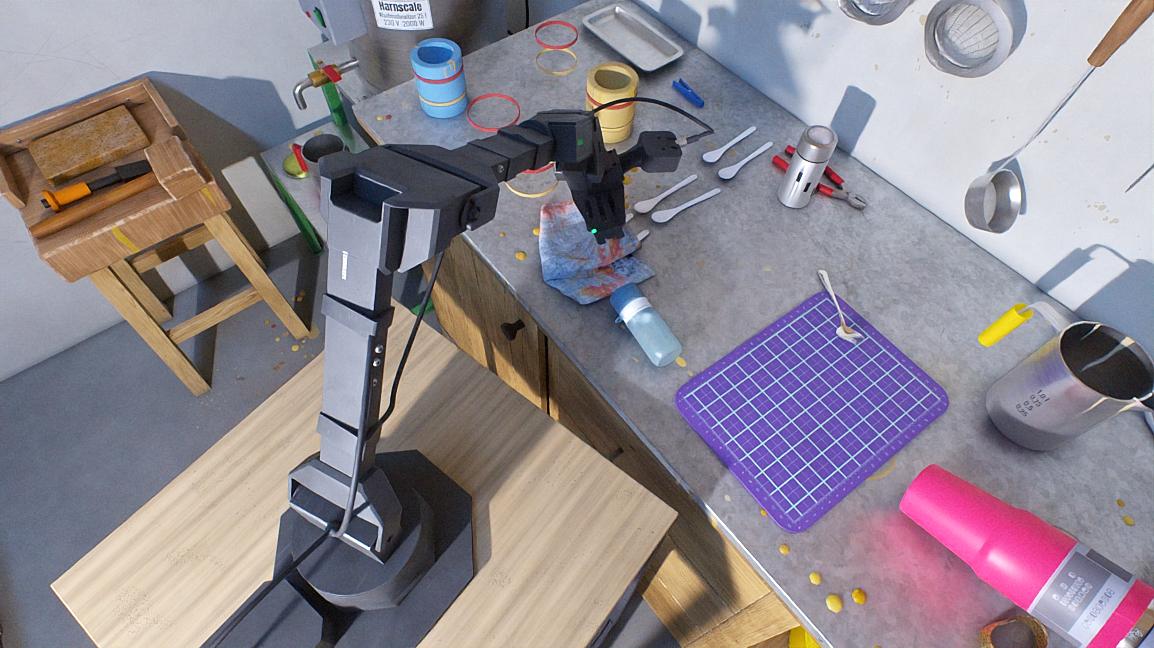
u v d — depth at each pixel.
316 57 1.550
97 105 1.395
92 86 1.408
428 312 1.774
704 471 0.773
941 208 0.989
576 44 1.220
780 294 0.915
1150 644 0.559
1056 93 0.784
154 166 1.264
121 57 1.405
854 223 0.989
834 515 0.747
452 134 1.082
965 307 0.908
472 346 1.463
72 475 1.618
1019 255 0.928
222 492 0.717
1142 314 0.837
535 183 1.024
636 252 0.952
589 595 0.665
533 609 0.657
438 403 0.779
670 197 1.013
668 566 1.090
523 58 1.195
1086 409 0.699
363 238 0.425
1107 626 0.578
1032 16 0.763
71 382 1.756
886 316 0.898
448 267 1.250
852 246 0.965
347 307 0.452
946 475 0.706
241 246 1.515
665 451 0.786
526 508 0.713
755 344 0.866
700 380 0.835
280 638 0.592
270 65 1.623
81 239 1.242
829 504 0.750
